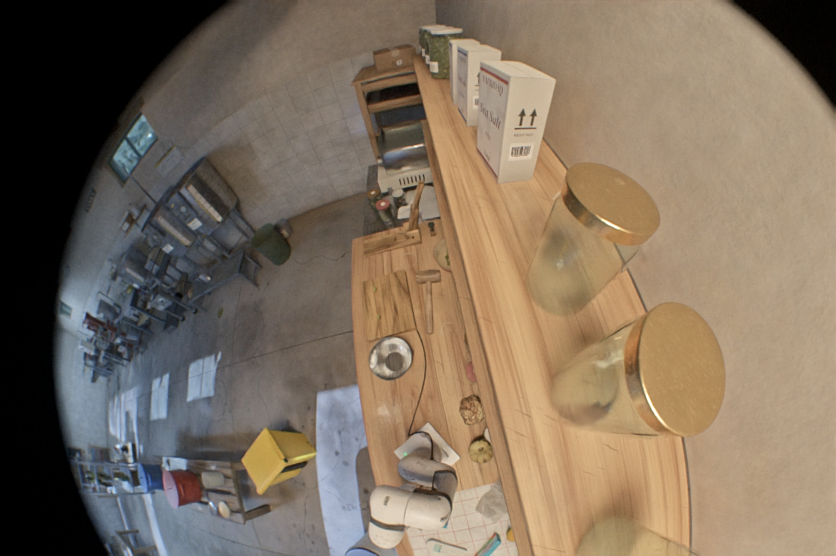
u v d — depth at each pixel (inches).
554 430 9.43
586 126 10.47
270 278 80.66
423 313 41.80
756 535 3.74
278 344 73.06
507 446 9.62
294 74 31.21
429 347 40.18
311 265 82.47
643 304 11.36
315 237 86.53
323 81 39.13
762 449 4.74
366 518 59.19
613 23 3.68
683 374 4.26
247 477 58.06
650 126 6.59
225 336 72.64
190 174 36.22
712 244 6.34
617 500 8.56
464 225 12.08
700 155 5.13
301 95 40.14
